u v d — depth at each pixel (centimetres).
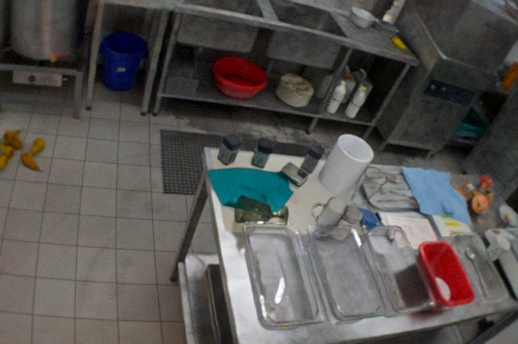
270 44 269.4
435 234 160.1
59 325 167.7
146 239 217.7
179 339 184.3
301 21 306.1
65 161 234.9
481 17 255.8
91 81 255.9
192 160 268.8
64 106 252.6
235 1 284.5
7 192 205.2
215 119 307.1
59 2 208.6
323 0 307.1
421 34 293.9
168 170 256.1
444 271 142.1
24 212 201.2
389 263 141.2
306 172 161.2
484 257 159.1
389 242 148.7
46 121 251.4
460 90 304.3
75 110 256.8
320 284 126.2
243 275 120.1
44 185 217.8
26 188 211.9
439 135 337.9
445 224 166.0
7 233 188.9
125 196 232.7
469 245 162.3
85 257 197.3
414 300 132.5
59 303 175.2
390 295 131.1
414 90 301.3
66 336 165.4
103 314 179.9
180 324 190.0
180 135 283.1
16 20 212.5
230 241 127.3
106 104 281.2
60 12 213.6
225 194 139.7
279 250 130.8
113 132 264.7
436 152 367.8
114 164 246.3
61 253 193.7
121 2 220.3
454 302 123.4
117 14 284.4
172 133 281.9
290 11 298.3
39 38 218.8
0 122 236.9
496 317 233.7
